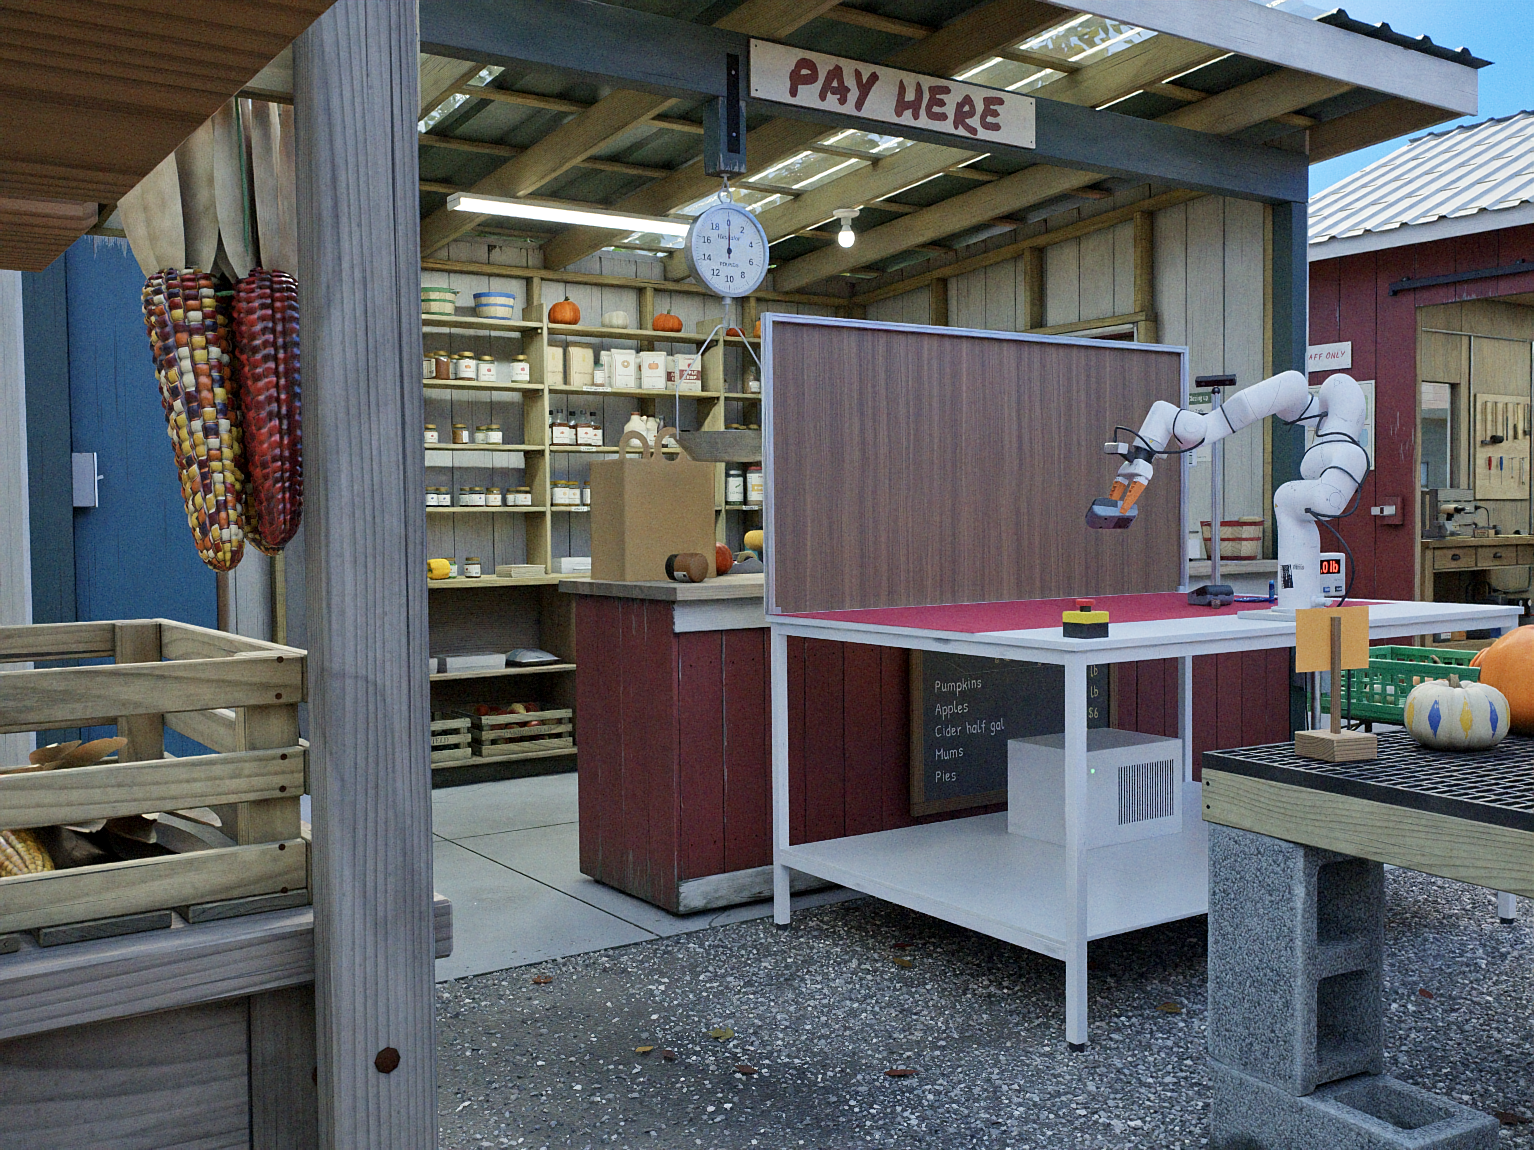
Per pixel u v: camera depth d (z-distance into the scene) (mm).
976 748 4573
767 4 4098
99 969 819
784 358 3904
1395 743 2513
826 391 3983
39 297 3070
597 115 4939
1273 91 5001
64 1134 846
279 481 866
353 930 862
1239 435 5775
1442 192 8688
